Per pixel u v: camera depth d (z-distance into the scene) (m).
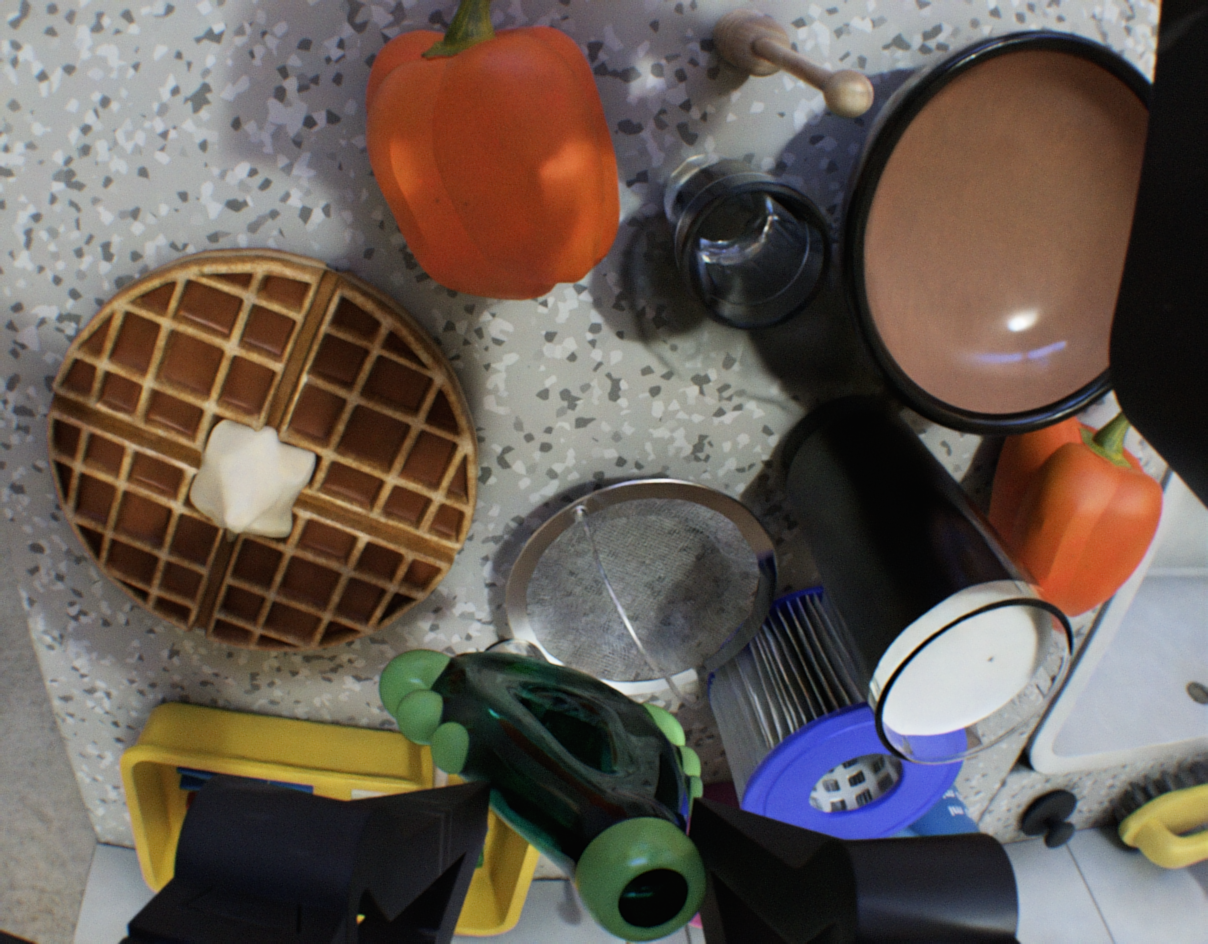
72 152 0.296
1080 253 0.323
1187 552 0.734
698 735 0.478
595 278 0.345
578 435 0.379
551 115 0.243
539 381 0.365
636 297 0.351
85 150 0.296
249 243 0.323
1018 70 0.275
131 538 0.363
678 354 0.365
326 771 0.414
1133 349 0.057
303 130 0.305
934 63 0.259
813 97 0.316
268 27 0.284
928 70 0.258
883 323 0.311
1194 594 0.718
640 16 0.297
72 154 0.296
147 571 0.378
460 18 0.256
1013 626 0.285
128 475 0.349
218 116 0.298
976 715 0.305
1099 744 0.548
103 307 0.314
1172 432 0.053
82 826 0.506
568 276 0.279
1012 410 0.325
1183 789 0.553
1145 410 0.057
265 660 0.424
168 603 0.387
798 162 0.329
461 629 0.424
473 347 0.355
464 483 0.371
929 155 0.301
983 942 0.084
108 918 0.448
